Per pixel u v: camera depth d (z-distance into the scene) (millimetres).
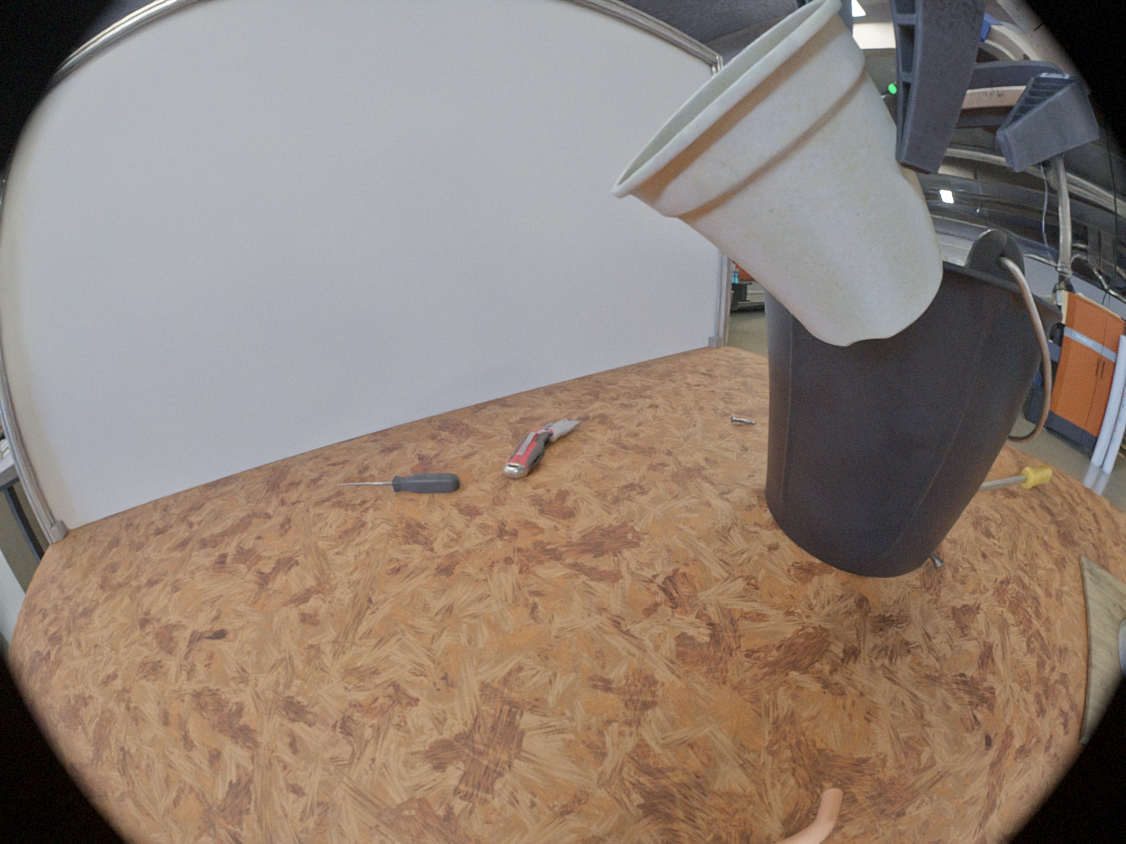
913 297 72
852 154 51
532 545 337
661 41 583
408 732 167
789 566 284
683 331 917
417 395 591
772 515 347
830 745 131
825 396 237
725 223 81
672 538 336
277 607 241
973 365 136
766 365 831
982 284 111
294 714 156
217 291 354
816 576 267
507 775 147
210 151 267
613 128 616
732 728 164
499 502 399
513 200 570
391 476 447
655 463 461
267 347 426
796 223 69
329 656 209
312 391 487
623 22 519
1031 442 1558
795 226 70
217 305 360
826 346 223
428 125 444
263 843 56
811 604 241
